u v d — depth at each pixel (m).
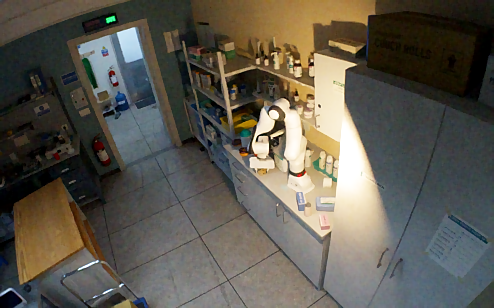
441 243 0.937
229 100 2.730
